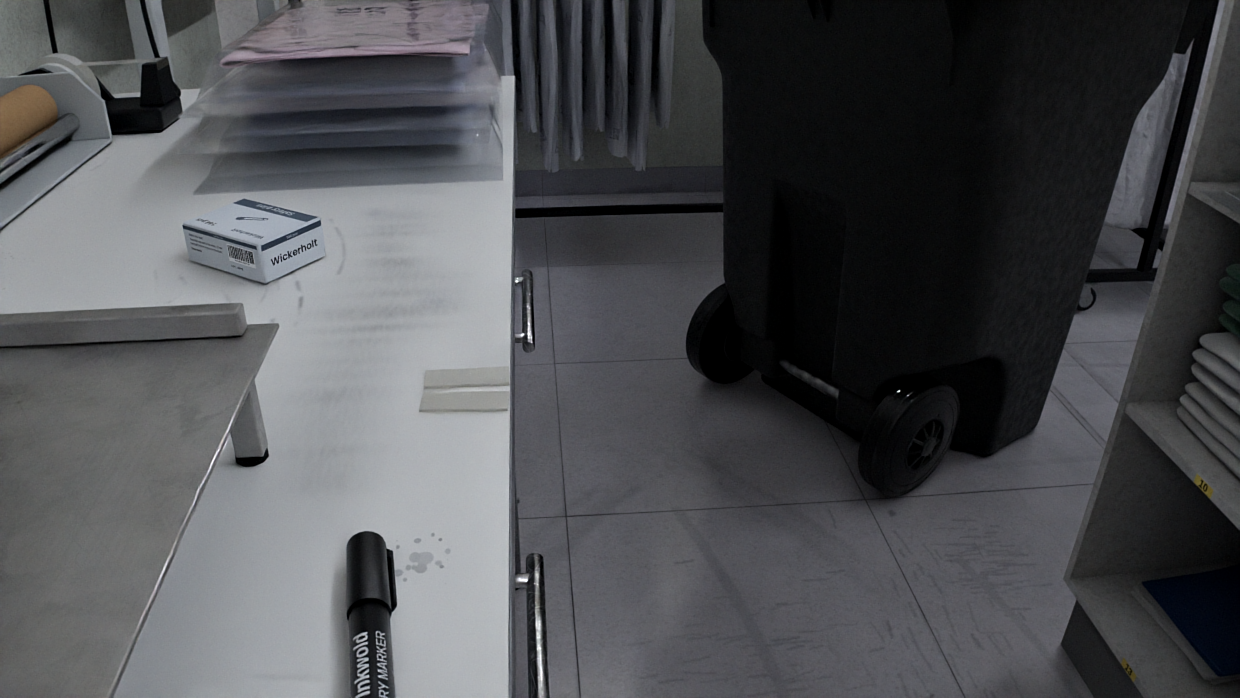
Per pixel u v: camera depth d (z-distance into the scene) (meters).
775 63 1.748
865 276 1.732
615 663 1.501
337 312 0.640
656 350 2.412
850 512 1.837
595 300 2.668
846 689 1.450
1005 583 1.654
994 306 1.701
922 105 1.501
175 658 0.367
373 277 0.690
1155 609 1.354
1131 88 1.656
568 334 2.488
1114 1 1.495
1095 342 2.459
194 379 0.420
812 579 1.671
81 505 0.339
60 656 0.274
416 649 0.375
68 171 0.907
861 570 1.691
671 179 3.445
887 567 1.697
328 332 0.614
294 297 0.661
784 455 2.007
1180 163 2.467
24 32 1.154
